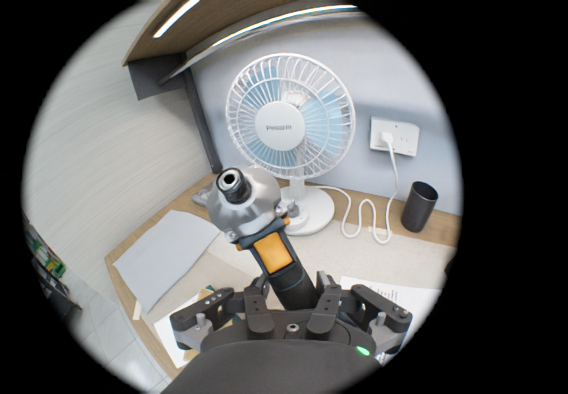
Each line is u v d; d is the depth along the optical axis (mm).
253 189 114
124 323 867
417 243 215
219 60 418
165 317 242
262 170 132
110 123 393
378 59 189
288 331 60
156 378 515
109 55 294
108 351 618
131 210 519
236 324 72
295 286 121
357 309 81
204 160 746
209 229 425
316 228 333
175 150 619
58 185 291
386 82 211
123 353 637
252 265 314
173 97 547
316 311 68
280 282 123
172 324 70
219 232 412
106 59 293
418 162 248
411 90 178
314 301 117
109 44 272
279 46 303
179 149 633
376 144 286
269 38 299
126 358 606
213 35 361
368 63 211
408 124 213
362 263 244
